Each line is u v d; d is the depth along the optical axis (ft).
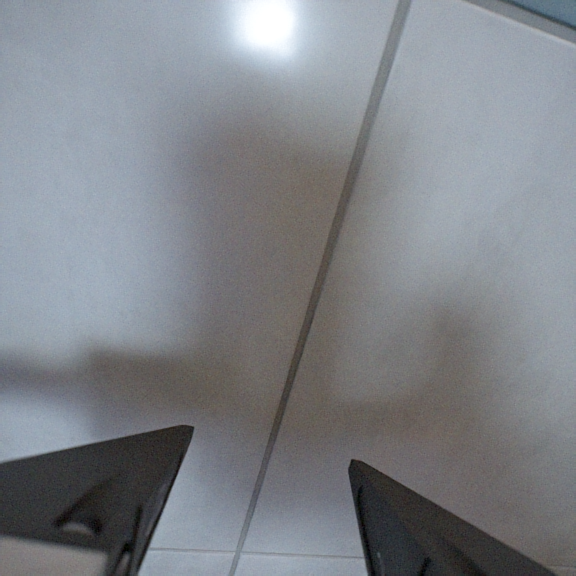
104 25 0.233
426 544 0.217
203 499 0.480
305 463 0.462
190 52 0.243
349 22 0.243
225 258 0.317
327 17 0.241
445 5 0.243
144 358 0.362
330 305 0.350
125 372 0.368
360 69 0.257
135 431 0.409
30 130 0.257
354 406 0.420
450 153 0.290
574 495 0.553
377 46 0.251
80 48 0.237
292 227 0.309
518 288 0.359
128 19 0.232
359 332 0.369
